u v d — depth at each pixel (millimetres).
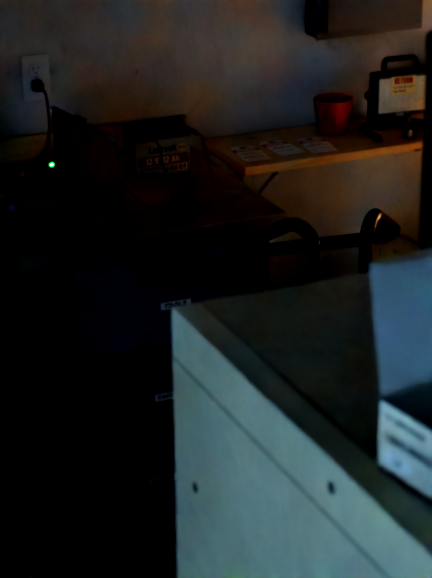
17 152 4027
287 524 1216
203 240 3619
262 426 1232
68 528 3776
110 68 4072
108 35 4040
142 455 3759
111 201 3534
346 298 1397
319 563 1171
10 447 3887
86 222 3638
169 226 3606
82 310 3573
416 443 1061
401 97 4216
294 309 1376
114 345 3636
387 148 4152
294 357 1284
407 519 1046
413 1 4241
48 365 3857
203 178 3926
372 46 4355
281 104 4304
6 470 3804
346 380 1243
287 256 4476
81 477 3782
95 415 3679
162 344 3686
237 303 1390
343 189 4474
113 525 3802
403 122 4221
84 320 3584
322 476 1142
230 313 1369
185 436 1402
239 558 1325
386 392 1090
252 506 1279
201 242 3619
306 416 1186
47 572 3917
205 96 4206
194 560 1432
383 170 4505
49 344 3818
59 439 3693
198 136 4237
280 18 4216
